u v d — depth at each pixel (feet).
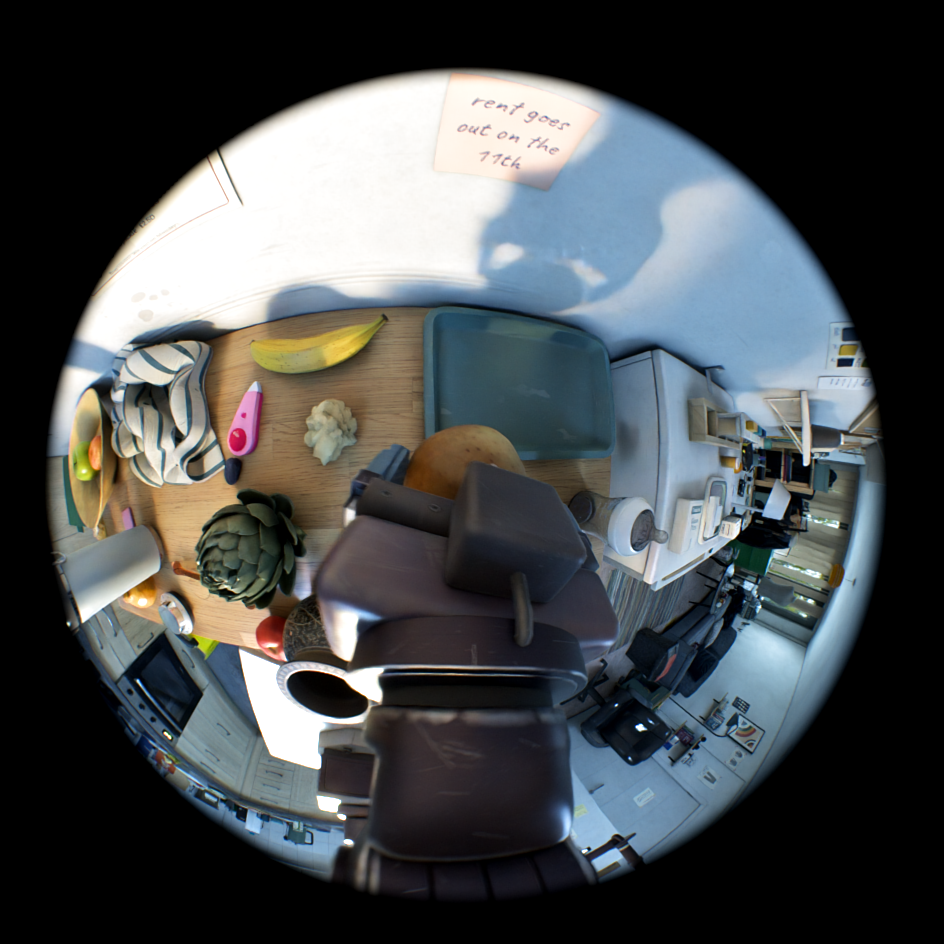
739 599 6.500
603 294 0.652
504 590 0.195
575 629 0.194
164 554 0.594
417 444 0.898
